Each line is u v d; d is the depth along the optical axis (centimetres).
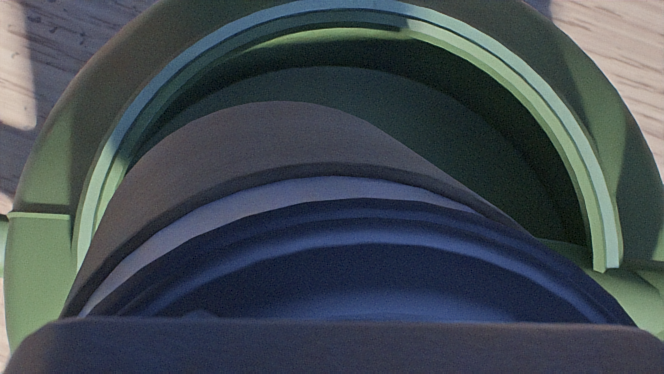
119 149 28.8
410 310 15.1
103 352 8.0
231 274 15.7
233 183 18.2
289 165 18.2
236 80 43.3
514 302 15.5
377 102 43.5
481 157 43.4
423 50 39.8
